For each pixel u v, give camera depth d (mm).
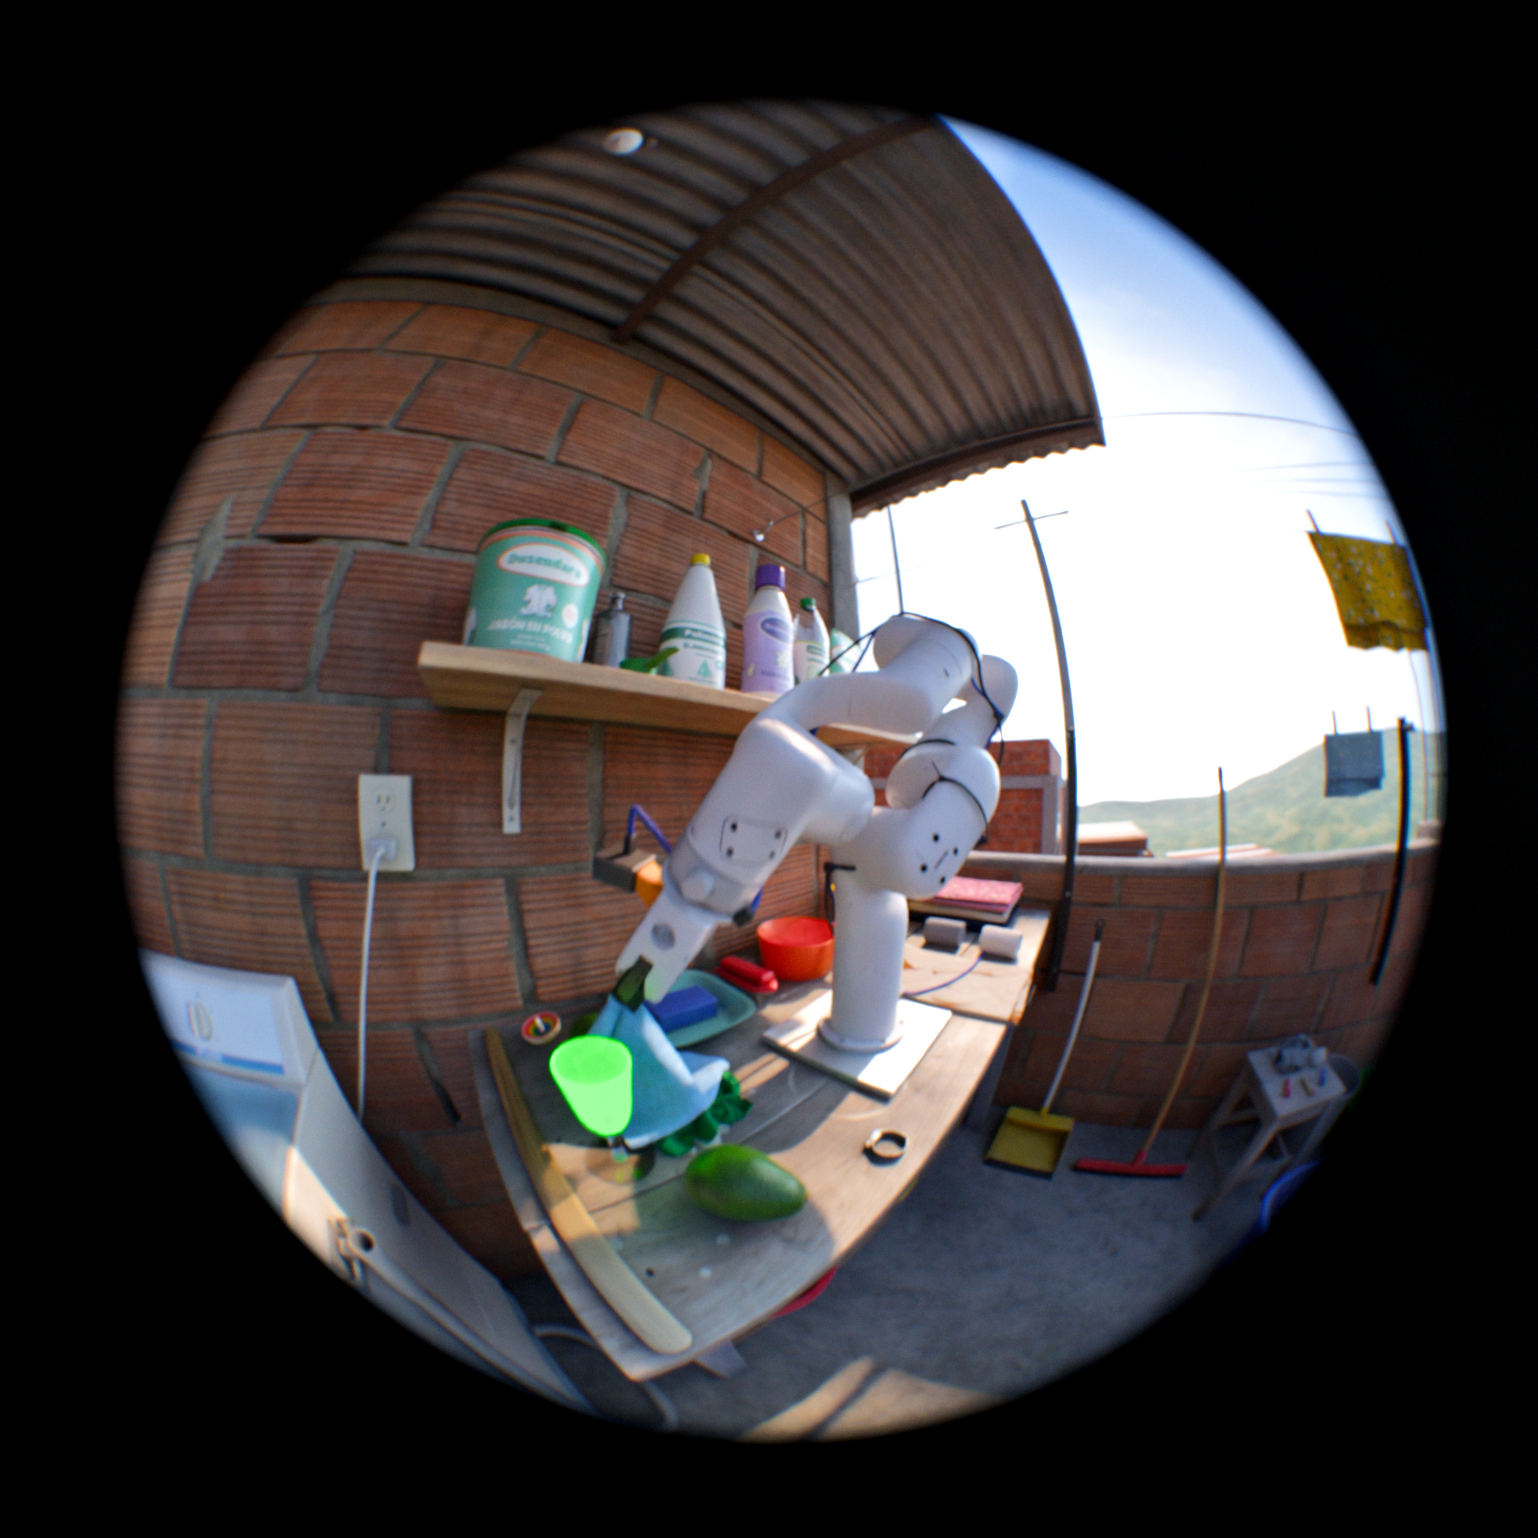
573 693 368
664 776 620
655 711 483
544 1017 400
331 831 246
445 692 309
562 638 347
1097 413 499
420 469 278
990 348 450
